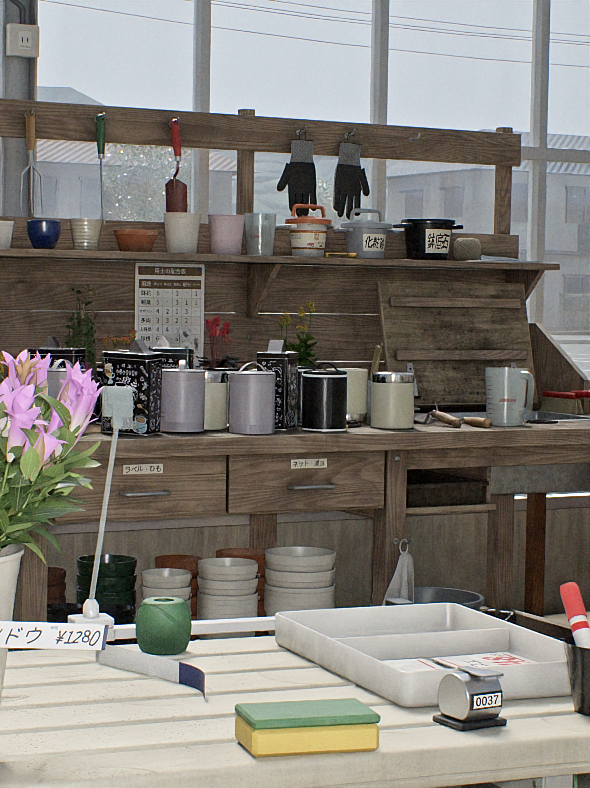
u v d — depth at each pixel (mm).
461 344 5294
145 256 4786
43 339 4875
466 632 1902
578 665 1649
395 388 4552
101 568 4473
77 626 1434
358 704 1541
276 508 4379
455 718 1601
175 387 4299
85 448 4075
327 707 1528
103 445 4095
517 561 5849
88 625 1438
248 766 1464
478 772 1544
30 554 4100
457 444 4545
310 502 4422
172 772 1440
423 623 2033
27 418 1411
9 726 1576
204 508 4288
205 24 5228
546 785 1587
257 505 4354
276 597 4508
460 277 5491
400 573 4534
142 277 4996
